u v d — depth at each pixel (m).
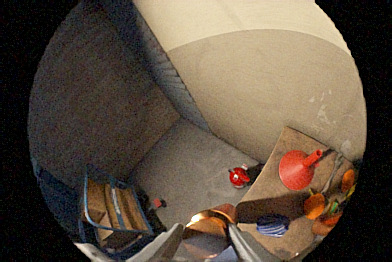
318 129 0.255
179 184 1.211
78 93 0.774
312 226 0.096
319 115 0.225
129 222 0.588
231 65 0.398
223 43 0.333
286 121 0.385
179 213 0.977
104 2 0.316
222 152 1.245
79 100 0.812
